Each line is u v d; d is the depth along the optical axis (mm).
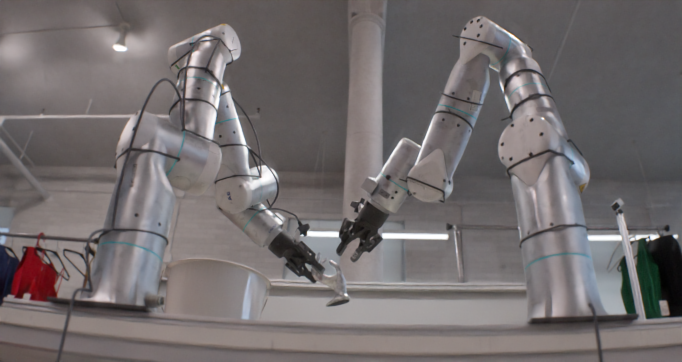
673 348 742
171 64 1339
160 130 1018
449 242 6200
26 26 4640
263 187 1443
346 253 2804
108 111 5785
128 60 5076
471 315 2086
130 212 916
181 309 1178
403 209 6445
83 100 5619
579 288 822
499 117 5671
